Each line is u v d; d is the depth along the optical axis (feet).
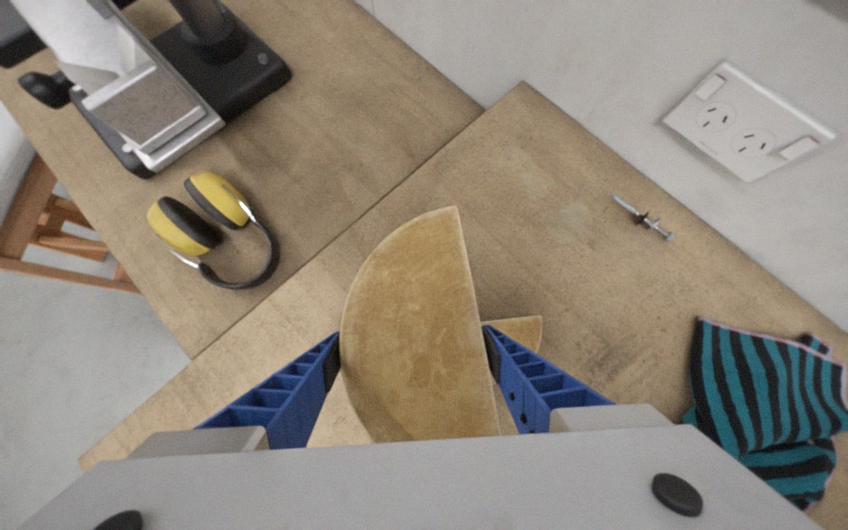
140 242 1.604
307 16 2.009
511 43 1.411
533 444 0.184
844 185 0.911
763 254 1.226
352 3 2.040
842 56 0.753
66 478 3.611
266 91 1.803
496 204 1.309
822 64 0.785
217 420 0.279
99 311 4.114
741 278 1.230
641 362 1.146
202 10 1.535
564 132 1.403
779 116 0.888
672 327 1.179
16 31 1.056
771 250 1.193
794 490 0.915
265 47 1.774
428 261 0.483
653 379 1.131
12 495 3.565
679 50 0.978
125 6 1.332
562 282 1.223
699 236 1.276
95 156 1.734
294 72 1.892
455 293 0.464
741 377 1.077
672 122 1.109
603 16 1.068
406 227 0.507
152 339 4.023
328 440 1.074
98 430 3.744
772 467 0.972
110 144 1.604
